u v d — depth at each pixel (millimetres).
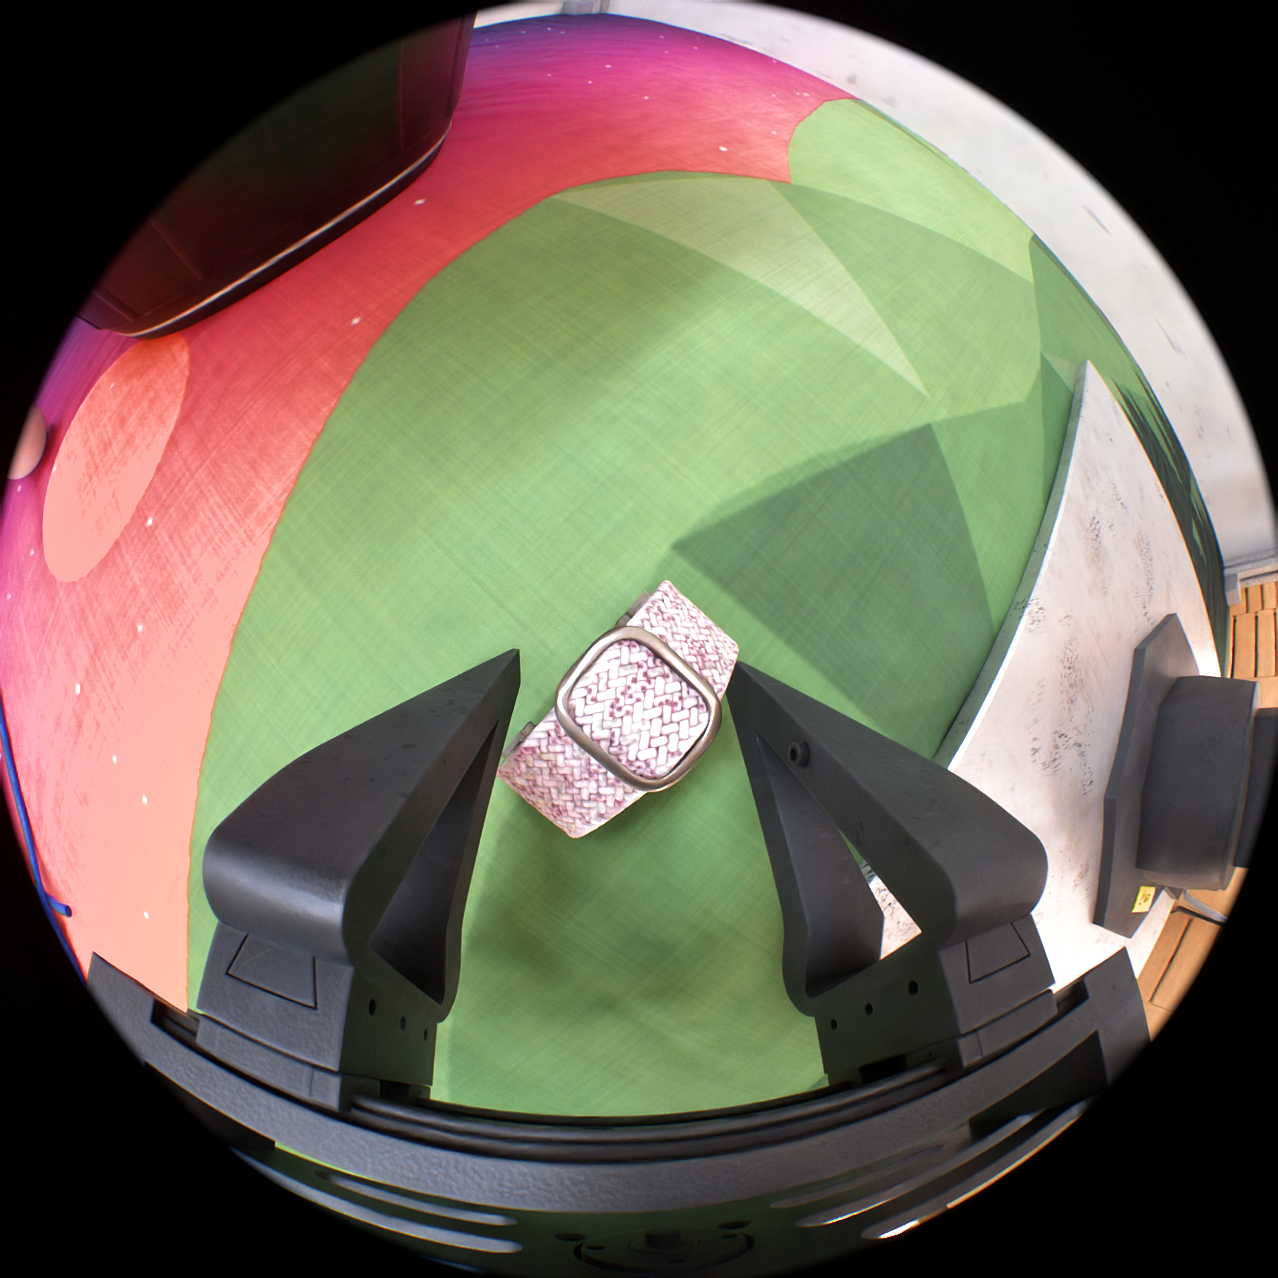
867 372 160
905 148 214
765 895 136
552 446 137
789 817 86
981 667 156
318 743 119
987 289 191
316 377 127
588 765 91
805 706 88
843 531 150
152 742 106
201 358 118
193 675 112
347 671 122
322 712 120
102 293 54
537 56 167
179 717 110
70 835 88
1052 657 149
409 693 125
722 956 132
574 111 158
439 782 62
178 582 113
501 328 138
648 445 142
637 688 88
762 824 94
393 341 132
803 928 73
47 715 91
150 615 110
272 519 121
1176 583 189
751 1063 129
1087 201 150
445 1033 115
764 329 154
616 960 127
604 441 140
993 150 187
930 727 150
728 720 138
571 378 140
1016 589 164
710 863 134
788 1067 131
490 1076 115
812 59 201
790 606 145
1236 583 236
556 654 132
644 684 88
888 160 201
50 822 84
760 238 161
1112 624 161
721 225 159
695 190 160
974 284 189
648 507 140
